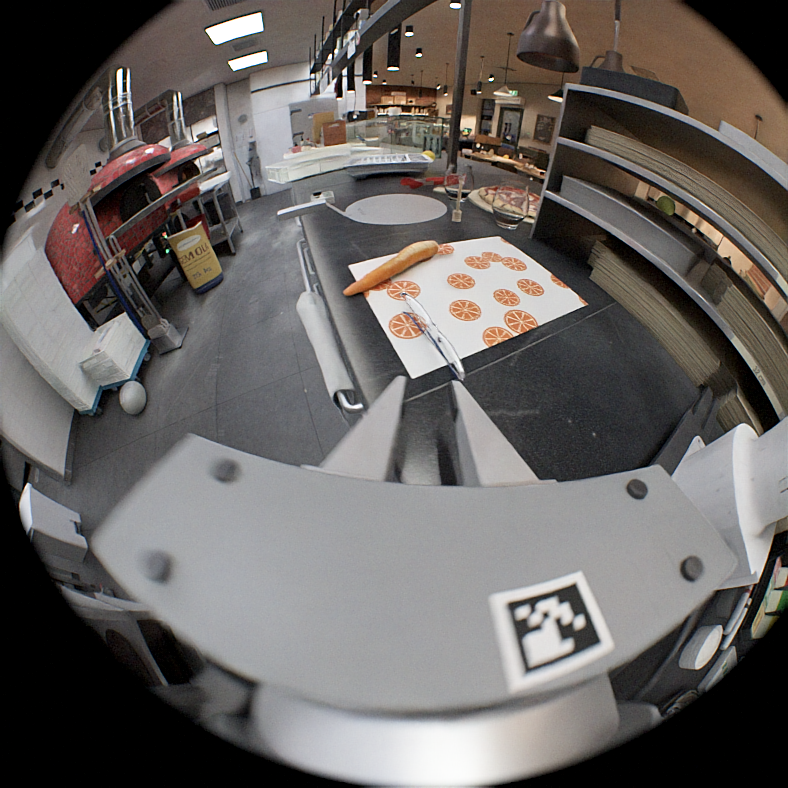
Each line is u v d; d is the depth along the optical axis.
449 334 0.301
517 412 0.240
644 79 0.106
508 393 0.254
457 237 0.476
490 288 0.366
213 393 1.178
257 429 1.086
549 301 0.359
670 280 0.371
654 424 0.228
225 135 2.494
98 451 0.653
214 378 1.244
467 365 0.274
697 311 0.309
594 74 0.168
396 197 0.646
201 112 1.757
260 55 1.180
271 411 1.160
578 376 0.272
